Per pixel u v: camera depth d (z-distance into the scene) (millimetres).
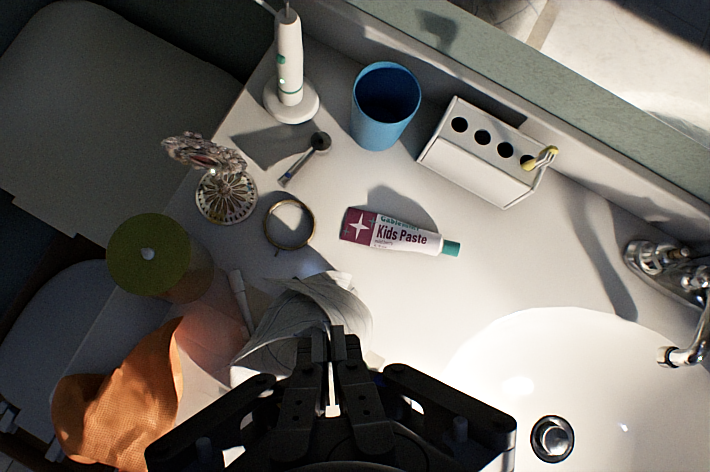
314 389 188
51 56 839
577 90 519
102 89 836
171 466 163
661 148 532
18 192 799
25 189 798
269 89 613
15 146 805
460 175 601
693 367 624
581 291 621
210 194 584
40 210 802
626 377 705
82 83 835
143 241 459
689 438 676
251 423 210
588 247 632
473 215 625
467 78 570
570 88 522
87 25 856
